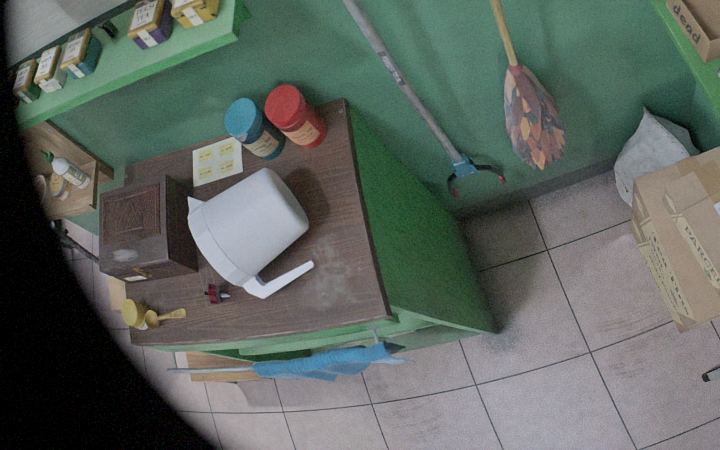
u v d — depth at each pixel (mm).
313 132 756
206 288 590
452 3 786
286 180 735
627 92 1210
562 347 1208
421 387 1111
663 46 1117
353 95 852
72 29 481
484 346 1207
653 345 1203
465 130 1073
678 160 1195
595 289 1320
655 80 1219
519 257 1388
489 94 1005
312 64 758
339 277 635
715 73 793
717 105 757
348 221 696
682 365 1158
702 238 905
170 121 702
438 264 1001
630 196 1354
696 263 970
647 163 1248
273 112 706
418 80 891
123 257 523
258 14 642
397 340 1149
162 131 709
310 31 708
